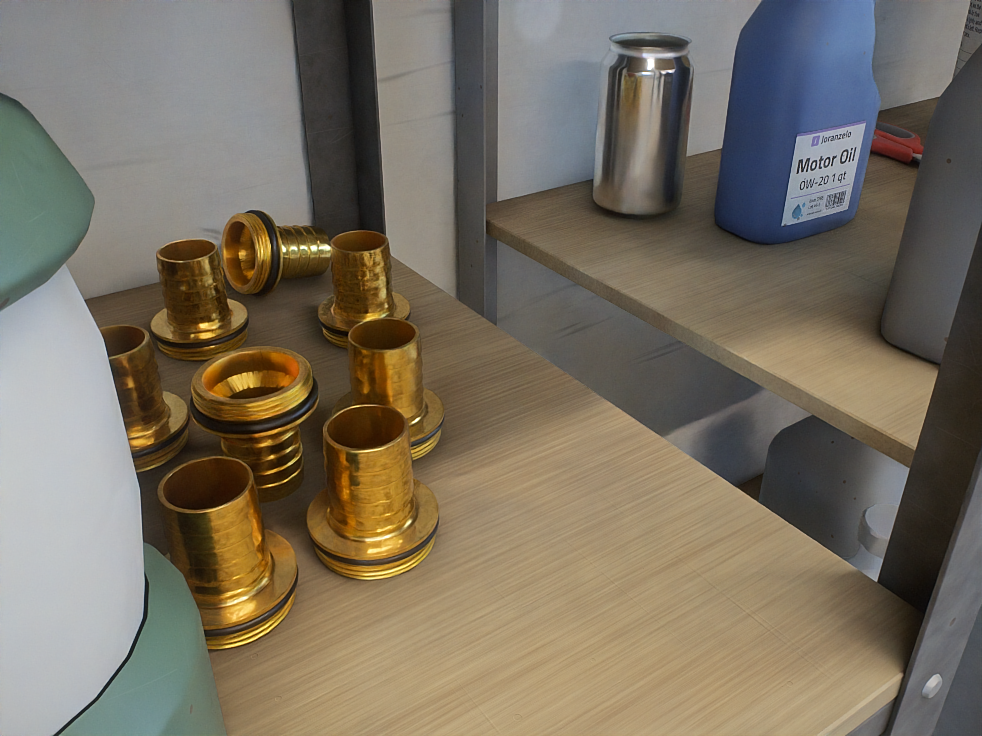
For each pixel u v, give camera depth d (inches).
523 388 18.14
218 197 22.91
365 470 12.73
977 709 16.68
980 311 11.06
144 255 22.45
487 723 11.28
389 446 12.73
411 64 24.44
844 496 32.39
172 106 21.34
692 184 28.85
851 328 20.40
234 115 22.27
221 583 12.08
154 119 21.23
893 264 23.47
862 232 25.37
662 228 25.60
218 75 21.65
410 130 25.27
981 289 10.97
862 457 32.55
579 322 32.53
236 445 14.40
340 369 18.77
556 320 31.81
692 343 20.47
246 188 23.24
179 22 20.66
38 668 6.88
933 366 18.94
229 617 12.03
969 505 10.45
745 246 24.48
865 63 23.06
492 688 11.75
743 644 12.40
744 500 15.09
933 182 17.68
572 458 16.10
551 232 25.32
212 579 11.99
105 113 20.57
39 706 7.06
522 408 17.51
